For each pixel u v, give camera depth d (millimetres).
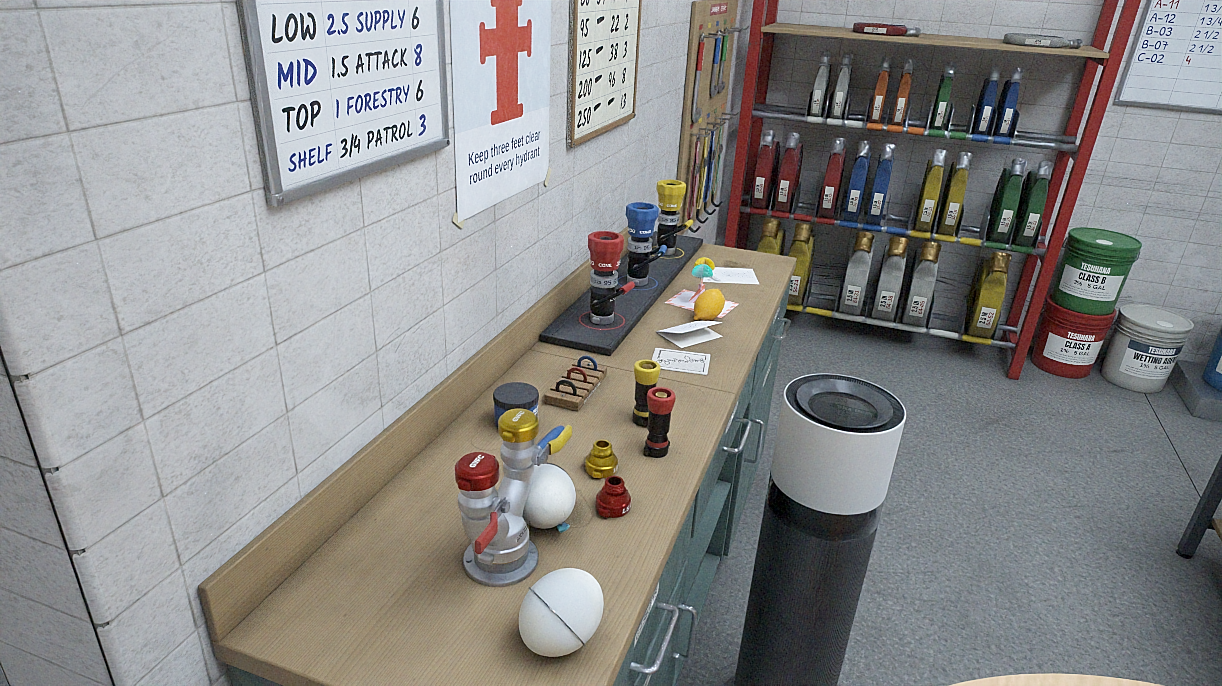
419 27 1243
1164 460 3199
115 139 805
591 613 1045
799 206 4118
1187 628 2358
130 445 895
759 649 1774
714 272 2463
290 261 1088
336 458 1279
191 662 1055
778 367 3778
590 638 1111
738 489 2313
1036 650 2251
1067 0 3486
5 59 692
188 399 963
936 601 2408
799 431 1513
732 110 3840
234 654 1068
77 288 797
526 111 1688
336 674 1034
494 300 1723
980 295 3721
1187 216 3666
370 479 1351
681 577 1544
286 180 1031
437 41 1298
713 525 2097
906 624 2316
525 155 1725
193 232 920
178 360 936
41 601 934
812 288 4432
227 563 1070
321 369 1197
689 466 1505
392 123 1225
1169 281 3801
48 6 718
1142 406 3607
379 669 1045
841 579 1621
